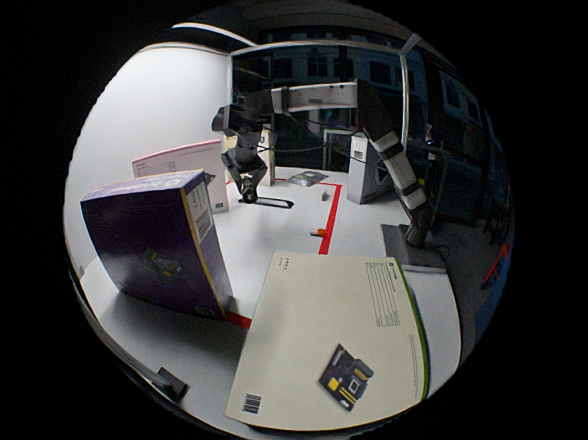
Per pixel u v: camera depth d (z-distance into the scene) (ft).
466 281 3.648
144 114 1.863
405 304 0.884
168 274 0.895
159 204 0.681
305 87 1.114
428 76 4.295
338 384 0.559
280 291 1.035
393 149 1.196
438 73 3.748
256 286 1.369
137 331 0.865
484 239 5.193
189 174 0.791
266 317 0.884
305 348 0.730
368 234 1.928
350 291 1.014
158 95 1.959
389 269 1.141
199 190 0.809
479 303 2.749
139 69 1.290
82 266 1.140
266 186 3.130
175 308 1.075
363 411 0.401
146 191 0.653
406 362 0.576
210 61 2.671
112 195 0.664
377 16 2.734
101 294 1.014
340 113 6.507
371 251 1.688
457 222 6.444
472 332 2.083
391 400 0.409
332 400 0.490
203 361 0.817
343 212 2.348
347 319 0.853
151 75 1.613
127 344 0.725
